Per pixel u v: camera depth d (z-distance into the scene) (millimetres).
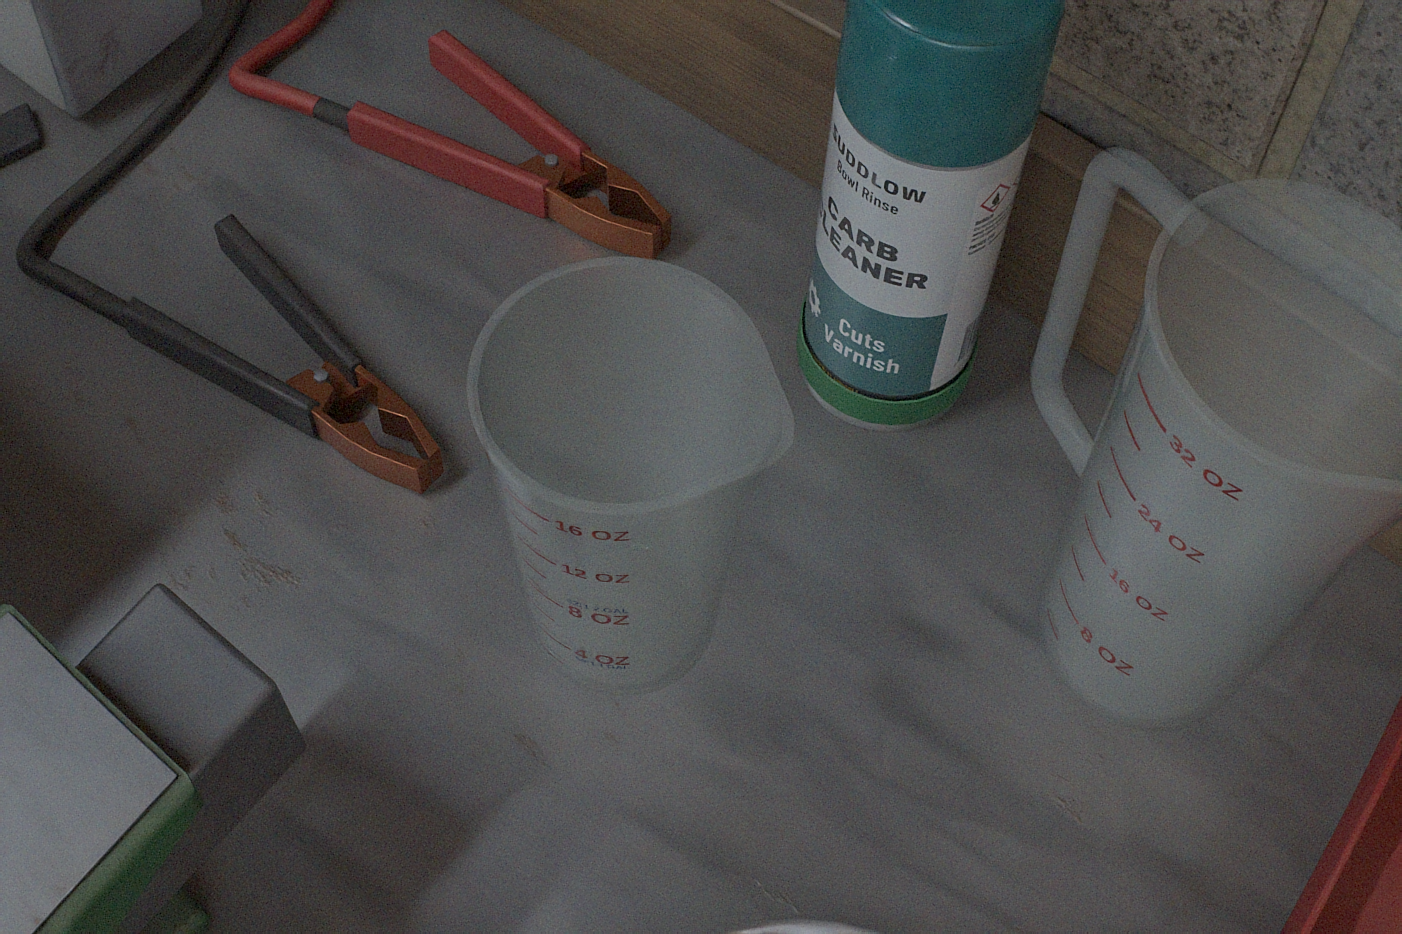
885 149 498
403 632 575
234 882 525
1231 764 557
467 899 526
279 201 672
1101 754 558
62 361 629
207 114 697
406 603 581
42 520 592
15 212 668
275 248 660
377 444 614
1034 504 609
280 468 607
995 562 596
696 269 659
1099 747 560
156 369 628
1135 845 541
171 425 615
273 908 521
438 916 523
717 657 574
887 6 459
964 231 525
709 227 670
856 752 557
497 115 693
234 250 638
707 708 564
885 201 517
